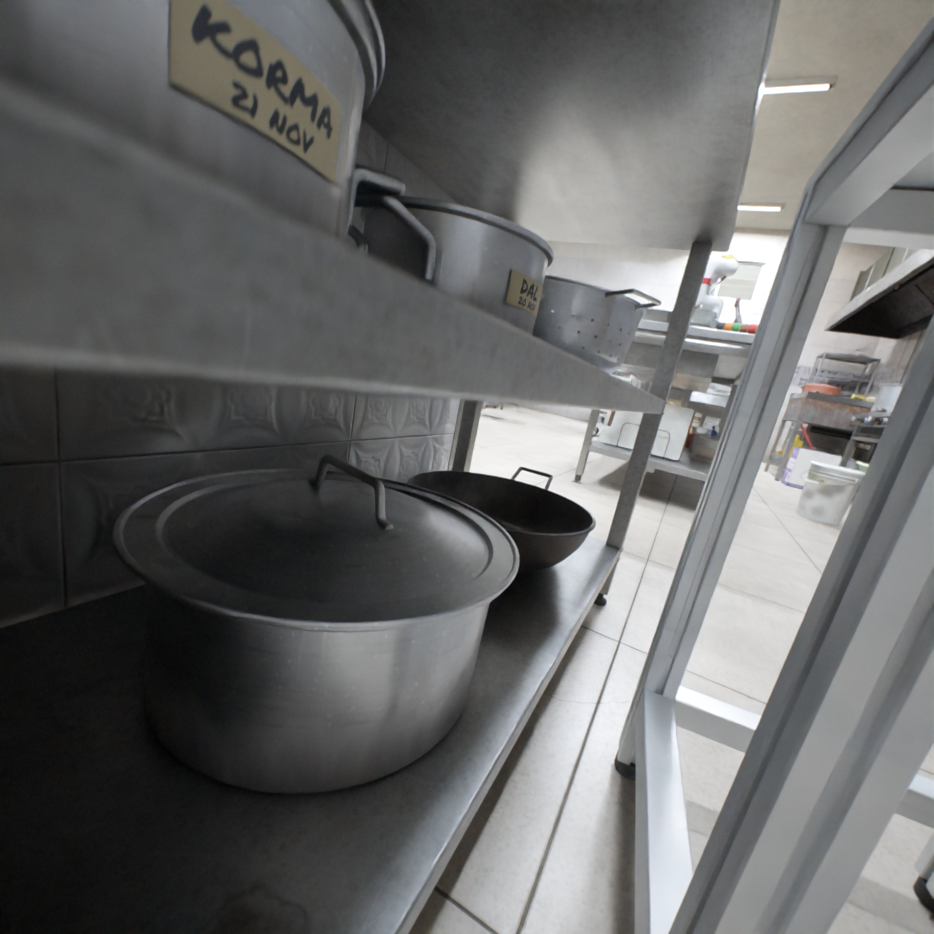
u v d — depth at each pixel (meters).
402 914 0.275
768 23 0.376
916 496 0.158
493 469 2.355
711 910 0.219
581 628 0.947
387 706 0.334
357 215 0.734
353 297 0.093
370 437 0.926
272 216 0.073
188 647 0.308
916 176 0.384
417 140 0.701
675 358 0.921
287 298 0.079
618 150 0.613
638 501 2.302
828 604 0.195
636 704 0.571
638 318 0.736
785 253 0.458
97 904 0.251
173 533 0.354
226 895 0.267
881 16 2.991
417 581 0.349
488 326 0.150
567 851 0.483
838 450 6.003
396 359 0.111
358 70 0.205
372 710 0.328
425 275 0.392
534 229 0.997
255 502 0.396
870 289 4.280
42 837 0.276
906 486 0.164
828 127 4.144
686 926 0.244
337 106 0.190
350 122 0.207
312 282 0.083
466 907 0.415
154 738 0.354
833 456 4.190
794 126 4.224
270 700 0.307
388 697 0.332
